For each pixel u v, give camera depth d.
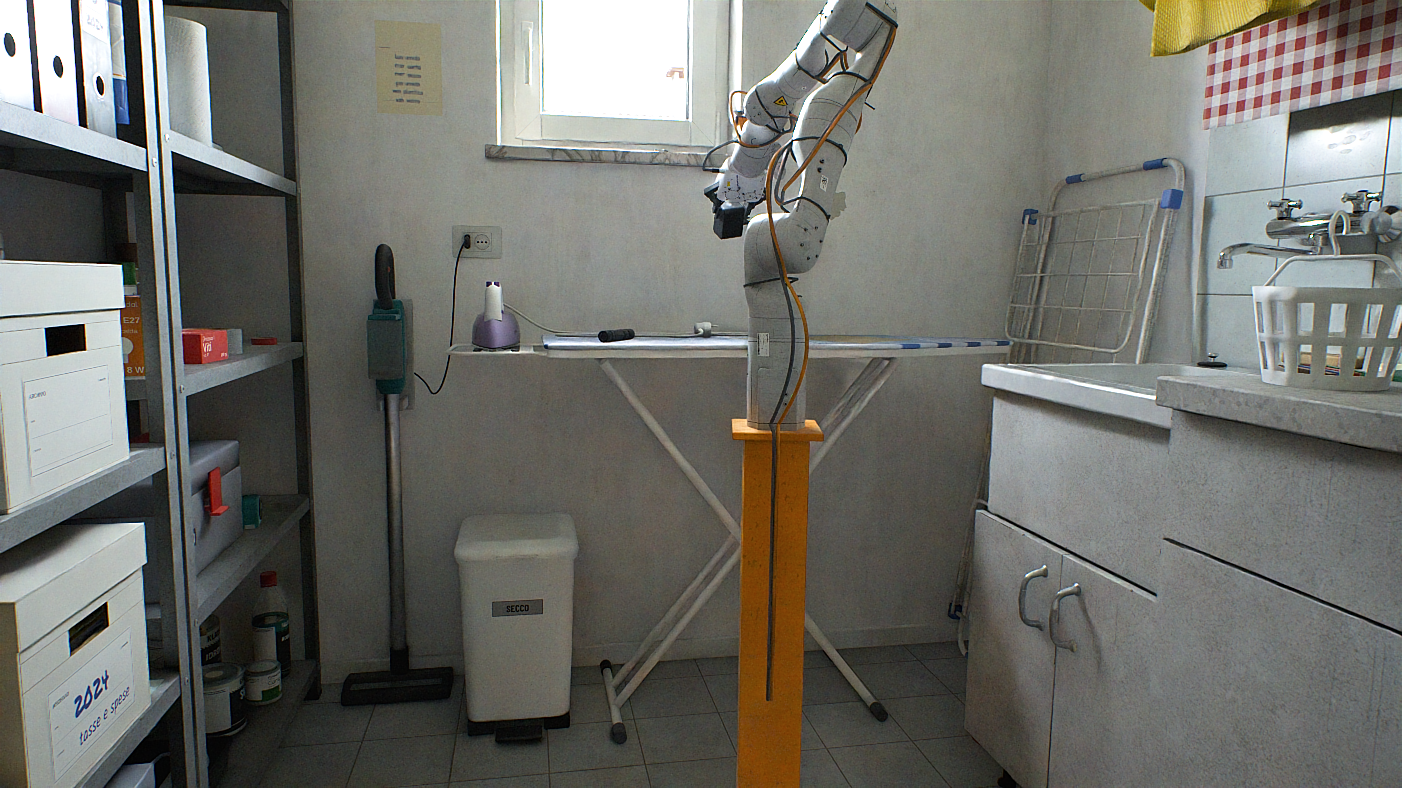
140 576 1.189
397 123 2.113
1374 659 0.878
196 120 1.574
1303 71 1.493
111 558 1.100
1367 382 1.004
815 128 1.375
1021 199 2.439
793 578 1.395
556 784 1.805
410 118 2.117
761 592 1.399
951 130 2.376
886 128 2.341
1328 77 1.447
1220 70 1.670
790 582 1.396
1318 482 0.938
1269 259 1.688
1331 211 1.558
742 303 2.327
